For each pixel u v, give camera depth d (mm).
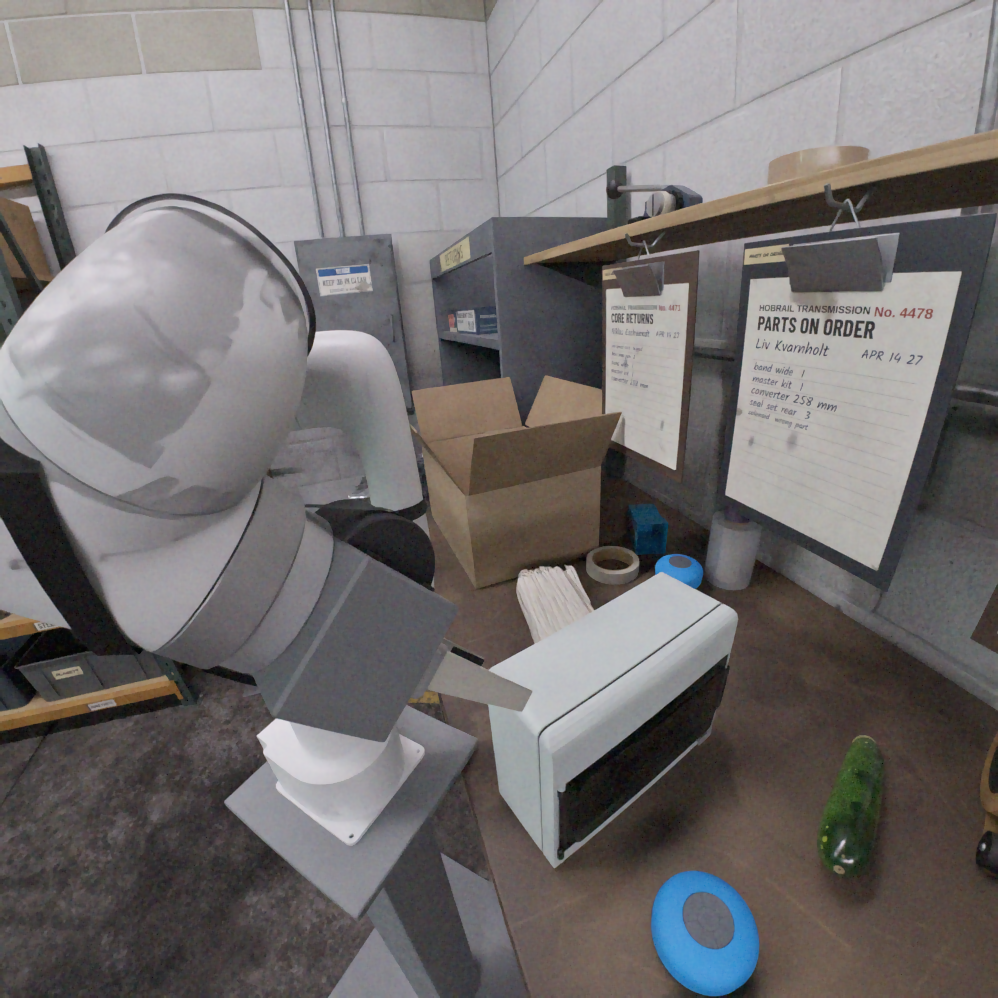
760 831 398
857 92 496
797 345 408
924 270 289
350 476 2012
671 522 1015
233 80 1332
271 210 1527
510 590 825
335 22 1335
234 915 999
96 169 1297
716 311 836
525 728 339
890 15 432
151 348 88
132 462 93
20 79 1131
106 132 1267
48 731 1545
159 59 1239
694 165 793
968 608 505
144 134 1307
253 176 1466
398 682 168
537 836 396
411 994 844
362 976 876
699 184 795
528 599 691
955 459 496
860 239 309
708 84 710
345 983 864
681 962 282
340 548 167
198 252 119
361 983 864
